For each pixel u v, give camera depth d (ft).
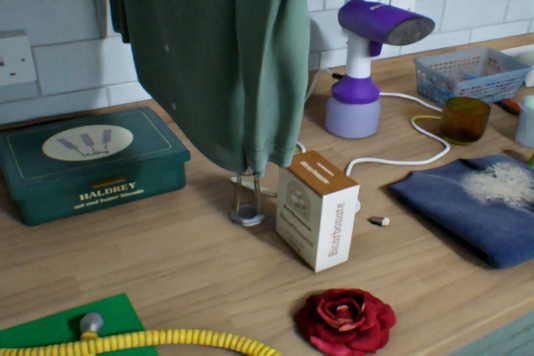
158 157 2.711
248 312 2.205
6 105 2.985
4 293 2.196
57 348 1.870
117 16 2.728
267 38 1.488
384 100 3.974
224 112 1.866
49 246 2.458
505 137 3.601
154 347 2.021
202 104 1.994
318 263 2.401
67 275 2.312
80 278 2.302
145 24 2.412
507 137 3.602
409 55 4.286
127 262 2.407
